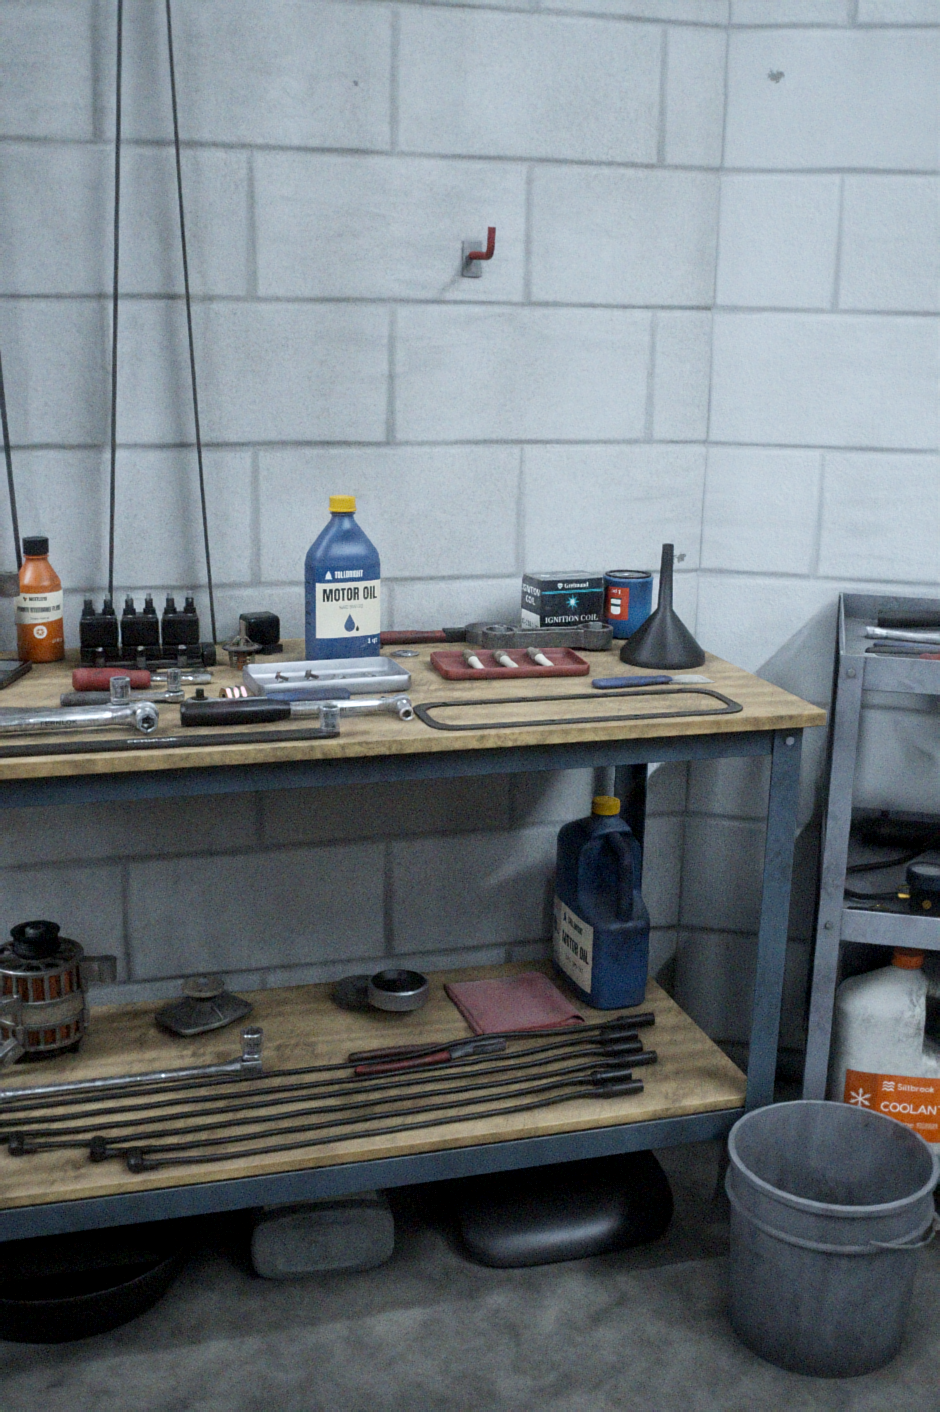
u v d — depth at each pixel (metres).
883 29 2.175
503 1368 1.887
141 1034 2.180
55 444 2.100
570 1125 1.975
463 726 1.782
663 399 2.340
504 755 1.808
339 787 2.348
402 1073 2.079
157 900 2.310
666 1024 2.245
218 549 2.202
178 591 2.204
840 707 1.949
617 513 2.365
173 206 2.065
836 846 1.995
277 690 1.887
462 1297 2.024
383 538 2.269
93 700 1.840
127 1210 1.818
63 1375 1.854
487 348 2.240
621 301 2.281
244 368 2.147
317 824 2.353
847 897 2.169
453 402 2.246
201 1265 2.079
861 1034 2.112
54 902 2.264
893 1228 1.819
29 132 1.989
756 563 2.404
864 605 2.357
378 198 2.141
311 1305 2.001
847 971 2.271
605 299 2.273
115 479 2.136
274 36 2.046
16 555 2.091
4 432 2.036
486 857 2.450
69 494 2.123
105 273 2.062
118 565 2.167
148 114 2.026
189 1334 1.937
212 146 2.062
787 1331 1.874
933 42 2.162
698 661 2.110
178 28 2.009
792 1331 1.870
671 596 2.119
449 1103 1.996
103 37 1.986
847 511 2.354
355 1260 2.066
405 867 2.414
